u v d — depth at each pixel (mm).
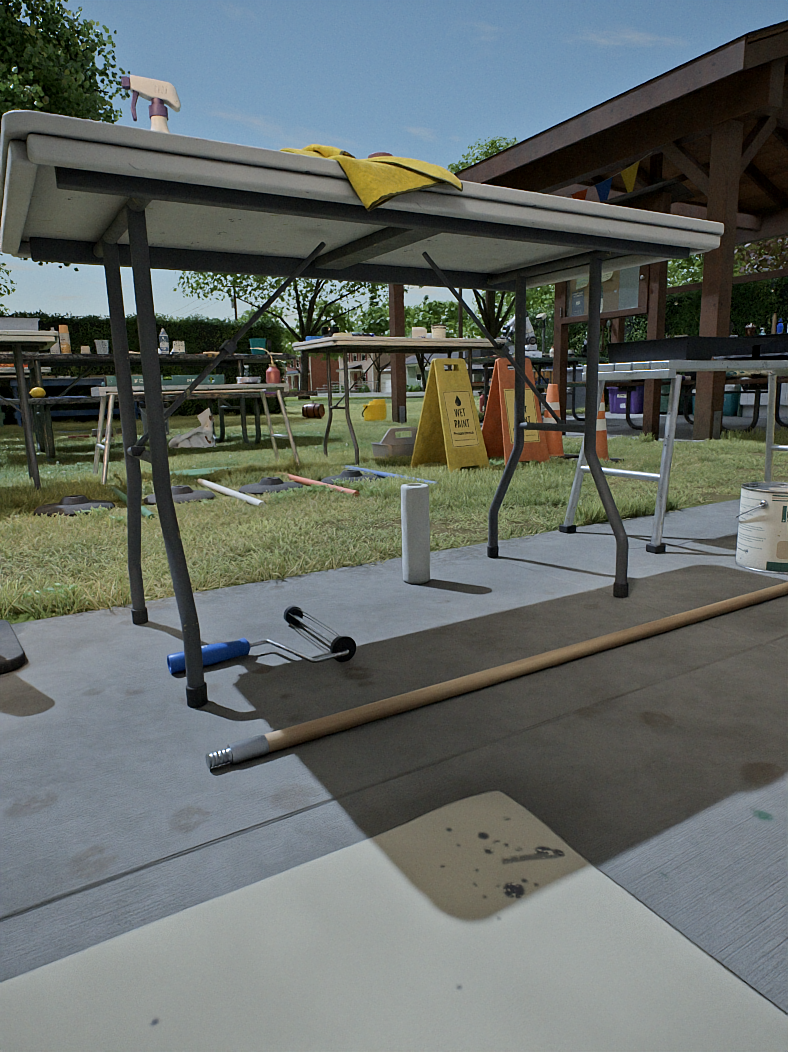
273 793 768
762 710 931
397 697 945
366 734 894
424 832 685
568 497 2595
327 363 4099
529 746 853
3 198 922
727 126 4413
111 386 3381
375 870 630
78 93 9919
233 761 820
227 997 504
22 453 5099
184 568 984
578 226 1112
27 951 557
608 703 963
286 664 1129
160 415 988
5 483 3091
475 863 638
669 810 719
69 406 11048
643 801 735
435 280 1601
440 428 3691
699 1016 480
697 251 1336
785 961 529
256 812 734
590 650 1123
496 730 895
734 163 4470
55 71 9789
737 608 1329
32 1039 473
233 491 2968
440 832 683
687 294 9569
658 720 911
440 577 1623
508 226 1095
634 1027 474
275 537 2063
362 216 963
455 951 542
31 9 10367
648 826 694
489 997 500
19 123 703
